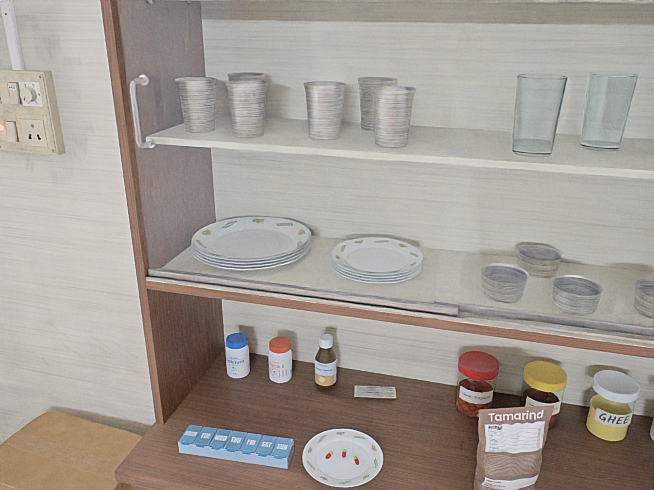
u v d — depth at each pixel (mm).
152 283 1035
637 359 1159
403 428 1157
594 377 1128
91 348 1565
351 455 1080
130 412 1616
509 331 890
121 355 1546
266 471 1046
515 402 1236
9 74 1283
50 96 1289
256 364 1361
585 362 1190
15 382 1695
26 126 1321
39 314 1569
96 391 1621
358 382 1298
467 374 1155
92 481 1396
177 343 1180
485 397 1162
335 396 1250
